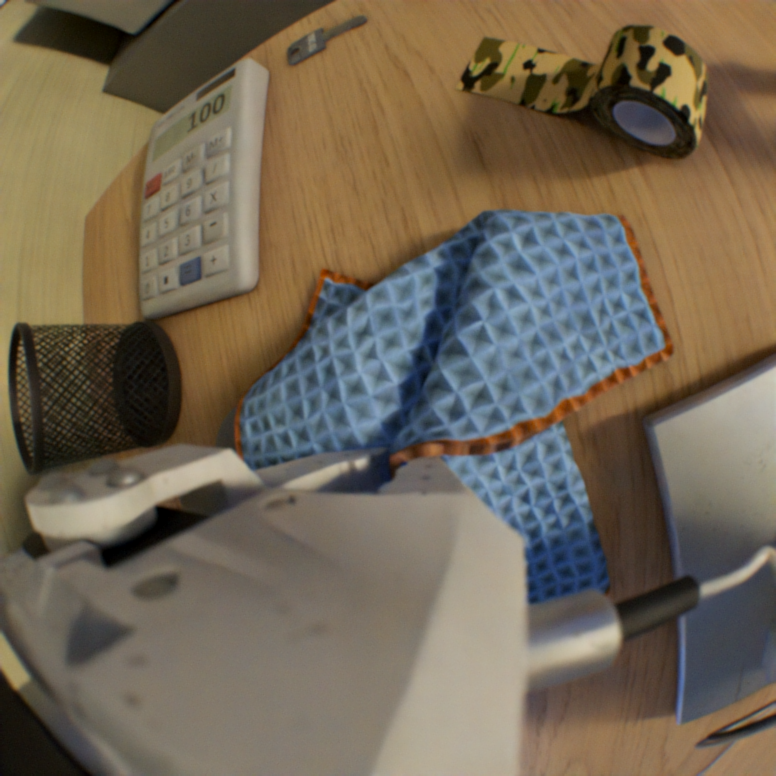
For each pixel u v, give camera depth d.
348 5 0.141
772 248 0.085
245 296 0.179
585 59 0.103
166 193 0.178
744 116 0.077
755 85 0.067
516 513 0.125
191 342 0.199
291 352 0.129
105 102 0.273
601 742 0.122
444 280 0.122
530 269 0.107
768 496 0.084
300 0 0.253
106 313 0.246
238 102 0.153
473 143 0.129
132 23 0.199
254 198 0.166
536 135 0.119
